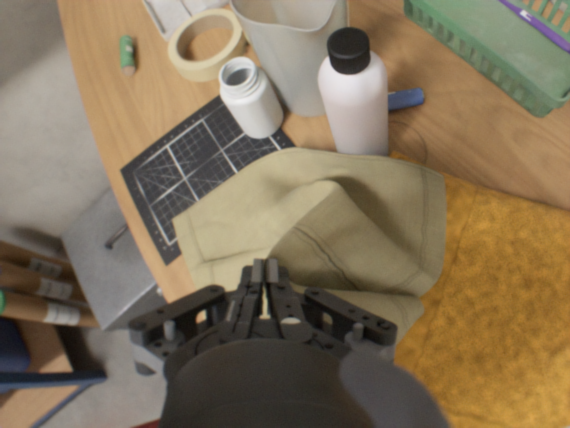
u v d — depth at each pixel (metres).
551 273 0.302
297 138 0.386
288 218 0.313
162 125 0.382
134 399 0.843
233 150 0.371
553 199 0.369
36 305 0.658
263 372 0.088
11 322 0.761
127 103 0.393
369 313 0.176
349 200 0.291
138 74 0.414
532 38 0.471
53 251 0.938
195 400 0.076
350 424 0.081
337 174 0.349
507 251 0.310
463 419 0.241
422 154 0.386
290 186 0.349
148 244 0.317
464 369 0.261
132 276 0.795
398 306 0.265
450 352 0.267
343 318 0.171
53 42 0.620
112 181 0.344
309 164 0.357
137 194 0.337
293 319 0.151
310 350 0.107
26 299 0.633
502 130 0.405
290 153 0.355
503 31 0.473
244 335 0.128
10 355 0.659
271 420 0.071
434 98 0.420
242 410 0.072
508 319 0.282
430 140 0.394
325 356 0.108
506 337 0.275
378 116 0.289
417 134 0.397
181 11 0.461
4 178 0.667
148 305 0.832
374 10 0.481
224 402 0.074
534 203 0.336
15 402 0.647
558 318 0.283
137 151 0.364
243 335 0.128
